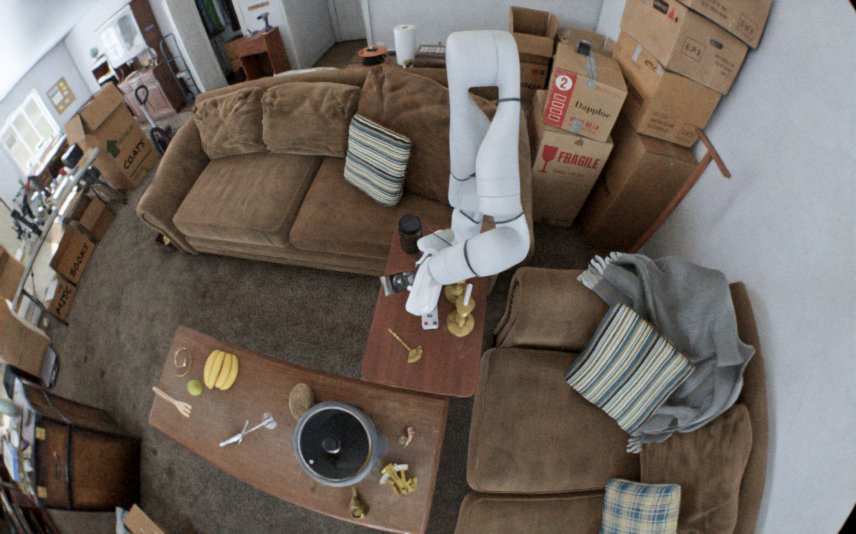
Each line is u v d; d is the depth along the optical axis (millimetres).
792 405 364
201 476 1130
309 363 1495
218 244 1620
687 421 602
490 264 463
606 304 914
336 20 3517
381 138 1228
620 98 1019
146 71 2546
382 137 1226
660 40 784
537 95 1472
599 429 866
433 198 1394
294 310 1654
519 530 712
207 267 1844
